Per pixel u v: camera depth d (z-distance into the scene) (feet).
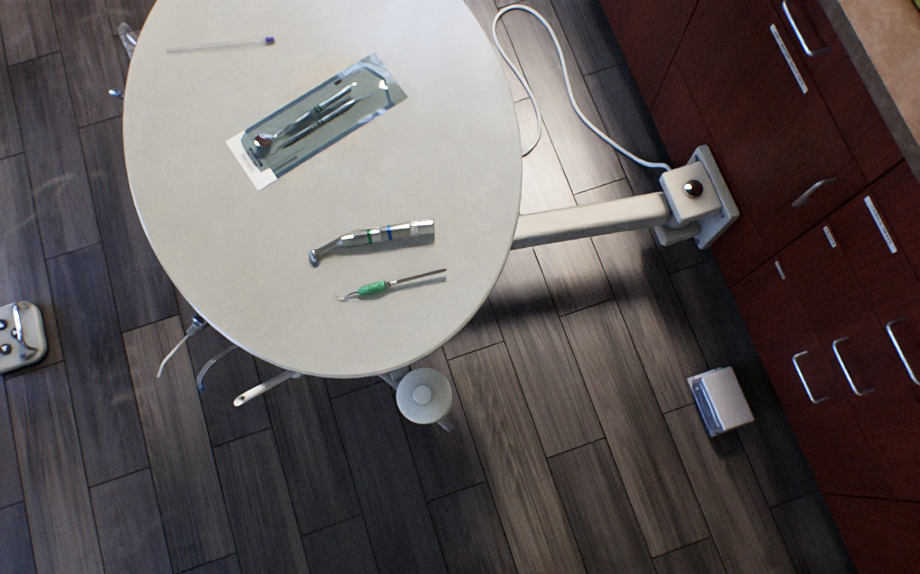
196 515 5.352
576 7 6.427
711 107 4.682
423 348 2.858
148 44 3.244
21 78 6.337
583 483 5.363
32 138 6.182
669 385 5.540
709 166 4.842
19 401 5.596
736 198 4.766
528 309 5.715
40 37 6.442
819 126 3.599
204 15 3.279
